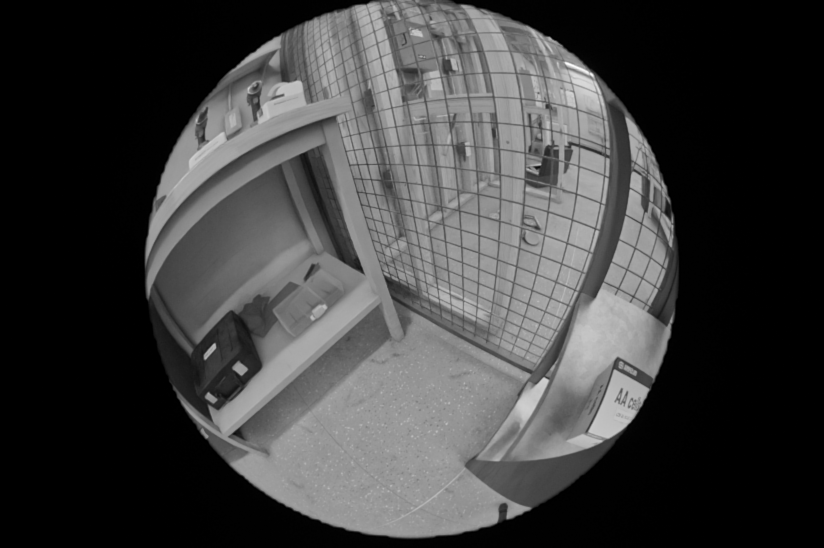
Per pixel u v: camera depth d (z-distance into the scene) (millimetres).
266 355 598
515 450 156
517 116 384
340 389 784
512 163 429
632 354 171
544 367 465
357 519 285
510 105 343
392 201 1331
